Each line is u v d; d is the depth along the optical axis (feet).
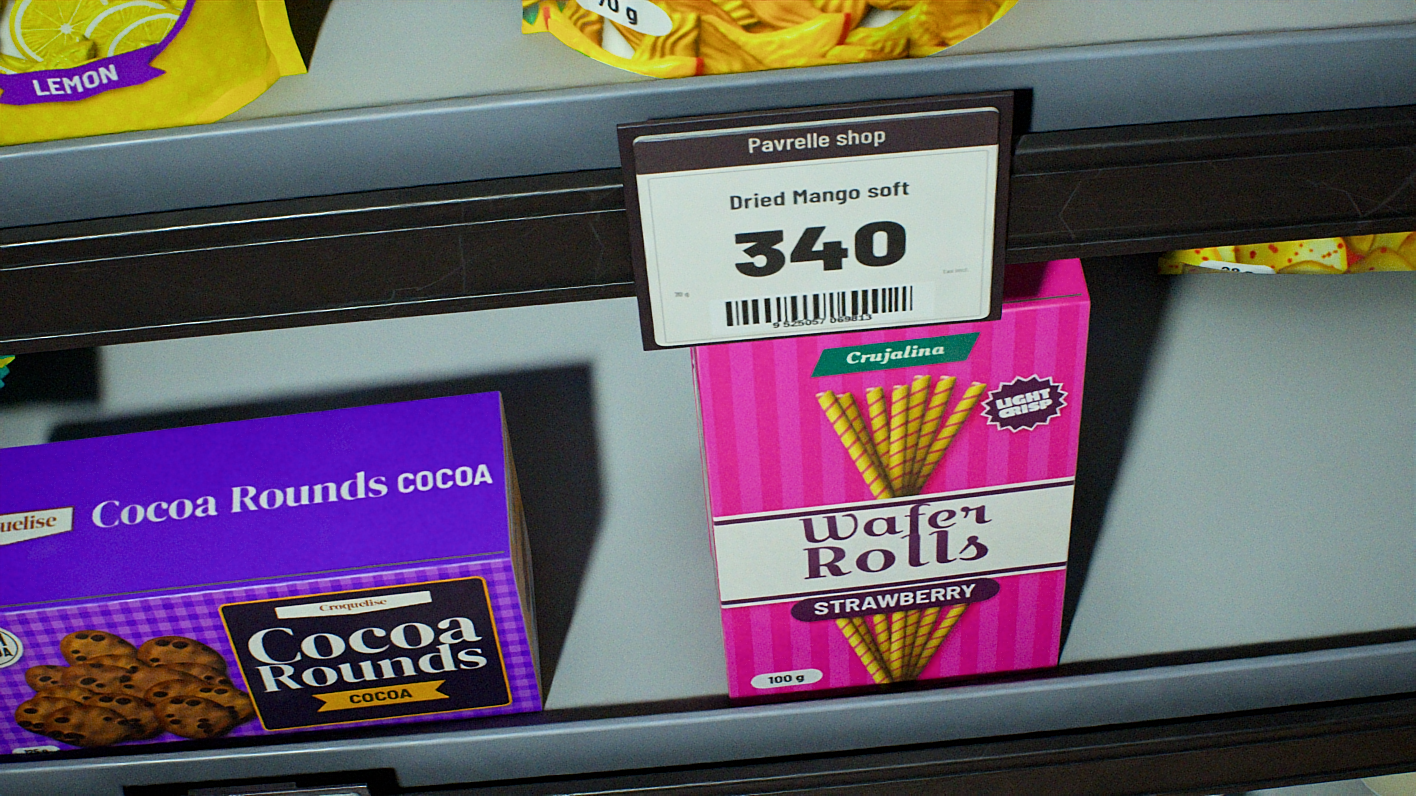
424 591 2.279
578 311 2.772
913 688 2.450
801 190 1.733
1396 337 2.691
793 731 2.382
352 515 2.294
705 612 2.518
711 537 2.305
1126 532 2.551
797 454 2.147
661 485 2.619
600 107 1.737
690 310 1.829
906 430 2.135
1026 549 2.289
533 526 2.594
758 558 2.257
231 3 1.778
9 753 2.421
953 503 2.222
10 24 1.723
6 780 2.364
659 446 2.650
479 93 1.839
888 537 2.251
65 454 2.355
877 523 2.233
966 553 2.284
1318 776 2.440
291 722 2.424
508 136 1.752
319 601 2.274
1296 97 1.774
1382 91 1.774
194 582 2.256
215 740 2.436
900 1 1.785
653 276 1.795
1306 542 2.531
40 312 1.792
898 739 2.408
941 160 1.718
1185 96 1.767
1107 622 2.485
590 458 2.645
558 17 1.858
